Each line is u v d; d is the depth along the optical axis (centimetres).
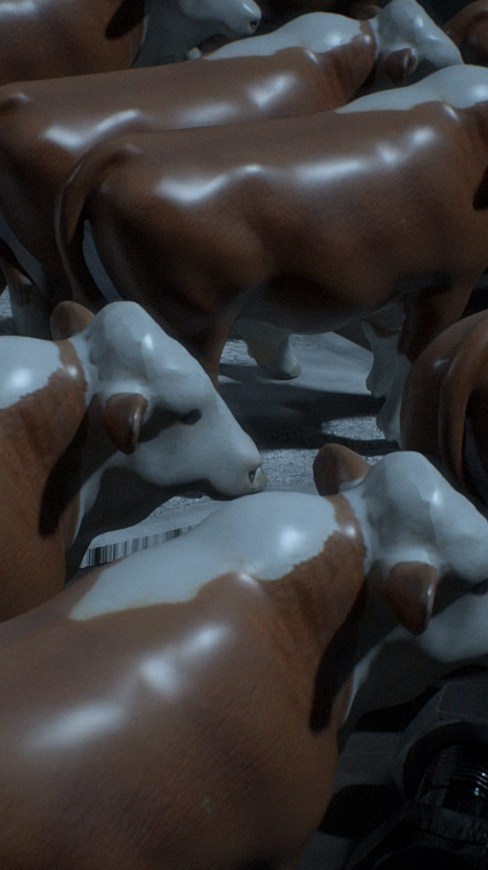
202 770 29.1
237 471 37.3
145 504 37.5
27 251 51.8
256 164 47.5
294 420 53.8
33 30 60.2
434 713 38.2
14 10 60.0
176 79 52.1
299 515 31.1
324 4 76.0
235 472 37.3
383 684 32.4
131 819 28.3
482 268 51.2
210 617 29.7
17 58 60.0
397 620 31.7
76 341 36.5
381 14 55.3
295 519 31.0
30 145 49.3
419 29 54.6
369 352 58.0
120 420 35.0
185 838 28.9
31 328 50.9
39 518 35.3
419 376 40.6
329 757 31.0
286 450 52.3
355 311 49.4
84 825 27.8
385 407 52.2
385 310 51.2
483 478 41.1
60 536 35.9
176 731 28.9
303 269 48.2
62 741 27.9
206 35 63.6
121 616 29.5
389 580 30.9
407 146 49.4
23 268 50.6
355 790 40.3
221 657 29.5
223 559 30.5
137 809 28.4
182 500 49.5
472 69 51.1
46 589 35.4
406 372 51.7
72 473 36.1
